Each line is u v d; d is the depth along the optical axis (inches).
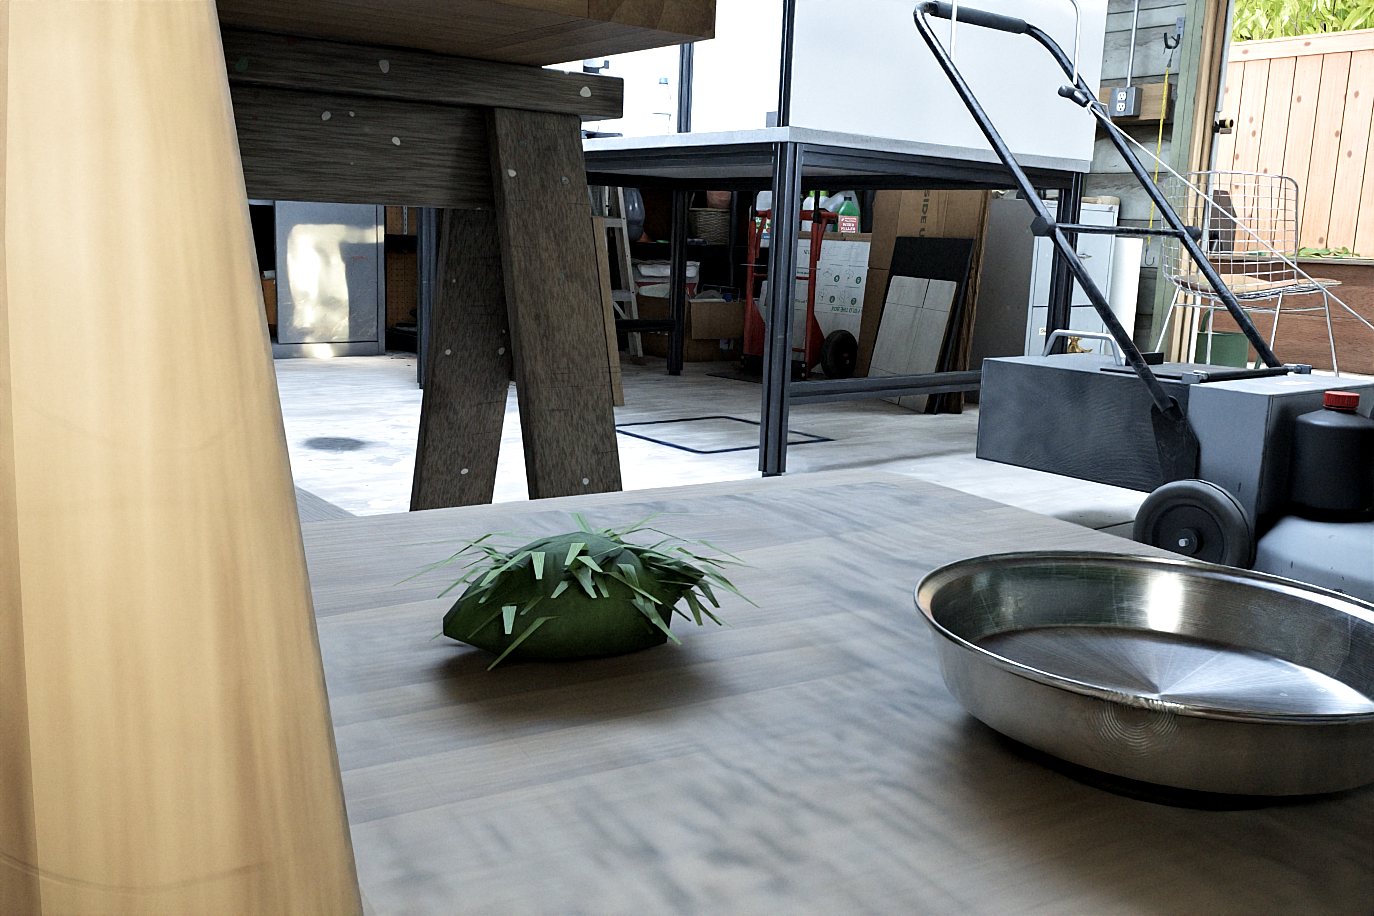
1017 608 12.14
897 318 168.87
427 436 48.47
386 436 125.45
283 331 190.46
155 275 2.66
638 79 177.26
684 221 184.25
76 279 2.55
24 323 2.49
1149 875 8.43
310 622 3.35
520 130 42.24
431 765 9.72
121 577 2.70
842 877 8.25
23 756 2.70
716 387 175.50
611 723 10.68
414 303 222.22
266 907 3.08
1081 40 126.23
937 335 156.75
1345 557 69.50
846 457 123.28
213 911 2.98
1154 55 179.05
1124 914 7.92
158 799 2.84
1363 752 8.64
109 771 2.76
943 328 155.54
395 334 210.44
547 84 42.53
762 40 169.18
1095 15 127.03
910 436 138.03
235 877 3.01
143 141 2.61
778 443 109.63
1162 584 12.23
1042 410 88.97
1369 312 230.50
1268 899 8.17
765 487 20.93
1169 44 171.08
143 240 2.63
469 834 8.64
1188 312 177.03
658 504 19.23
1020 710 9.29
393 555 15.79
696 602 11.70
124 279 2.62
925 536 17.88
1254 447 75.22
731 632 13.24
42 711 2.69
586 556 11.04
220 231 2.86
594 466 42.75
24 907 2.78
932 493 20.95
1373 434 72.14
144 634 2.76
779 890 8.02
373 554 15.81
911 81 111.21
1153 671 11.06
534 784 9.46
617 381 43.64
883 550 16.98
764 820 9.01
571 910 7.73
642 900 7.88
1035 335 162.24
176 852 2.89
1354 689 10.72
